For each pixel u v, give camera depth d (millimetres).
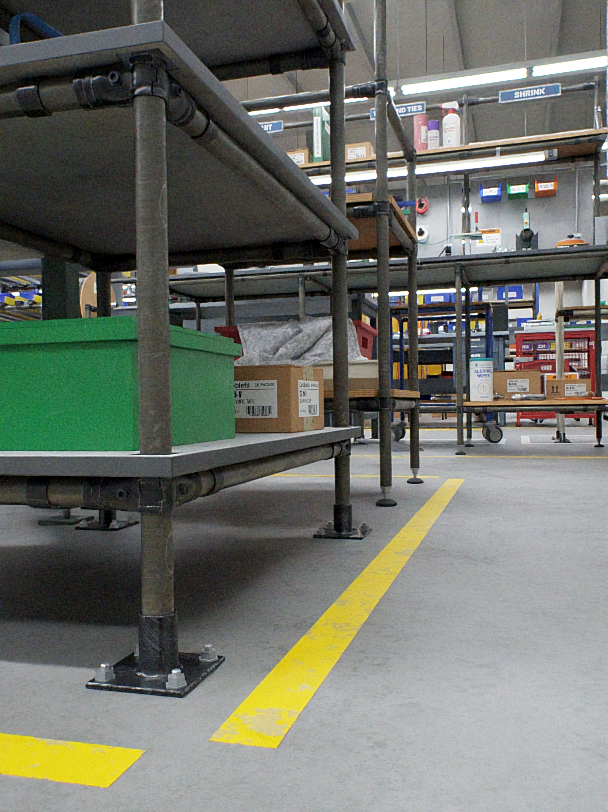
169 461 624
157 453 647
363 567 1077
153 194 646
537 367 7075
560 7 10806
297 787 464
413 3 10976
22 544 1308
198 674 645
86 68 669
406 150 2106
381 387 1721
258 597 918
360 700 596
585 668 662
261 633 773
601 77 13609
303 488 2109
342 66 1338
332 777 475
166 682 628
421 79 7243
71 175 971
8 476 698
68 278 1535
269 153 895
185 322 4821
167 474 624
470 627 784
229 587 971
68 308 1533
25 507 1800
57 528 1475
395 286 4087
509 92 3898
